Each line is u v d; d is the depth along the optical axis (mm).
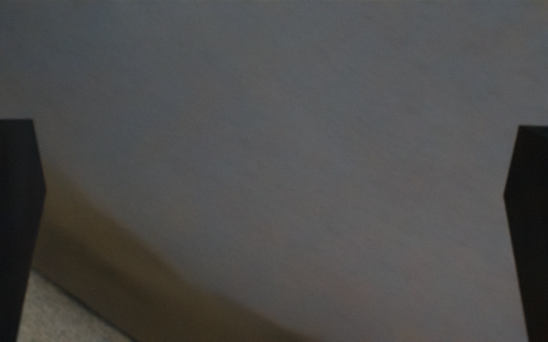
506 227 222
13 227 111
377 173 233
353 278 325
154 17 220
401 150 214
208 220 357
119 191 390
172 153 306
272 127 242
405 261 281
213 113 255
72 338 402
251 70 218
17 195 113
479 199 216
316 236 304
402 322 342
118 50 250
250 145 262
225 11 199
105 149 344
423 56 174
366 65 188
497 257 241
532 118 173
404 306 323
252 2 189
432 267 273
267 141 253
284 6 184
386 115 203
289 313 427
